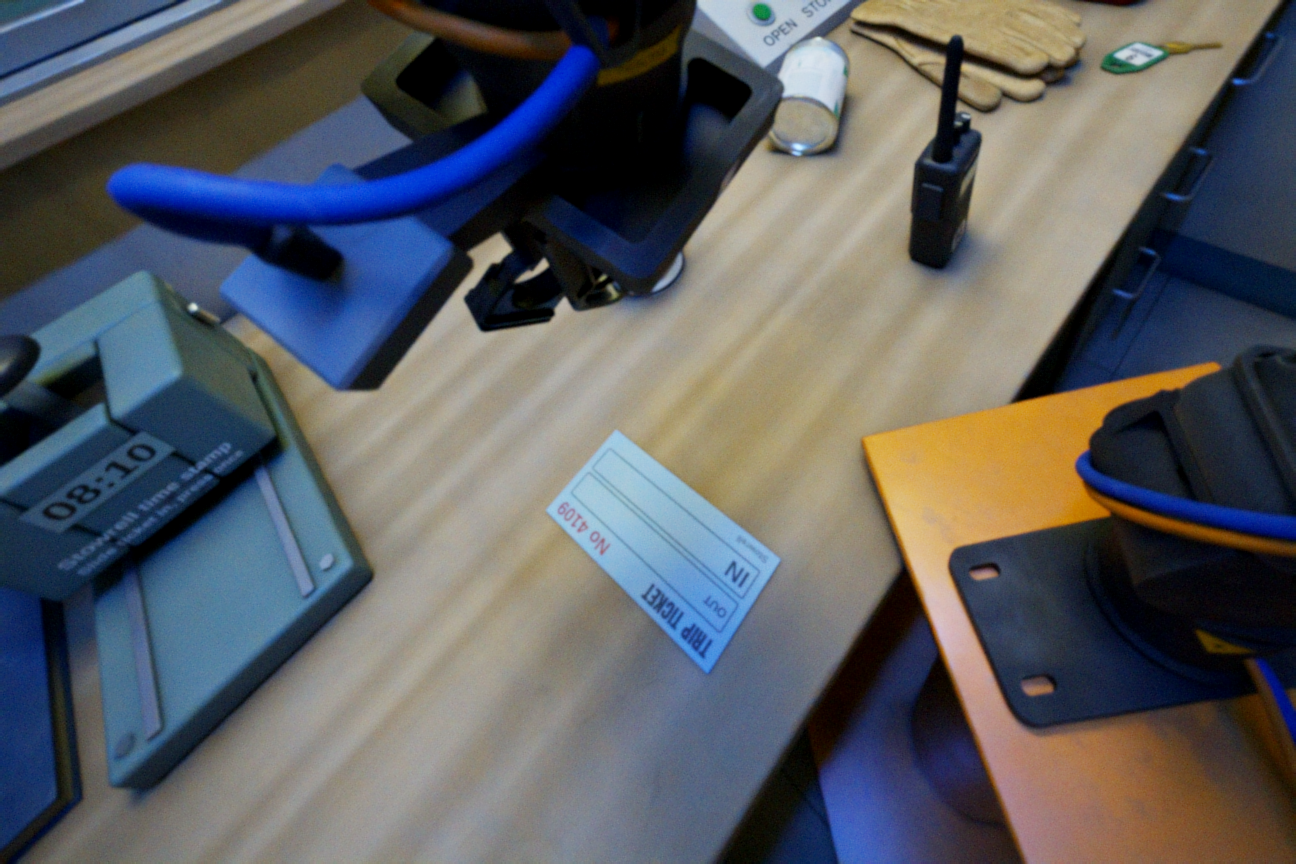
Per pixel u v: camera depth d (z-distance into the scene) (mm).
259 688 388
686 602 367
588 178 164
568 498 429
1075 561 313
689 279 552
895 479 369
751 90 170
